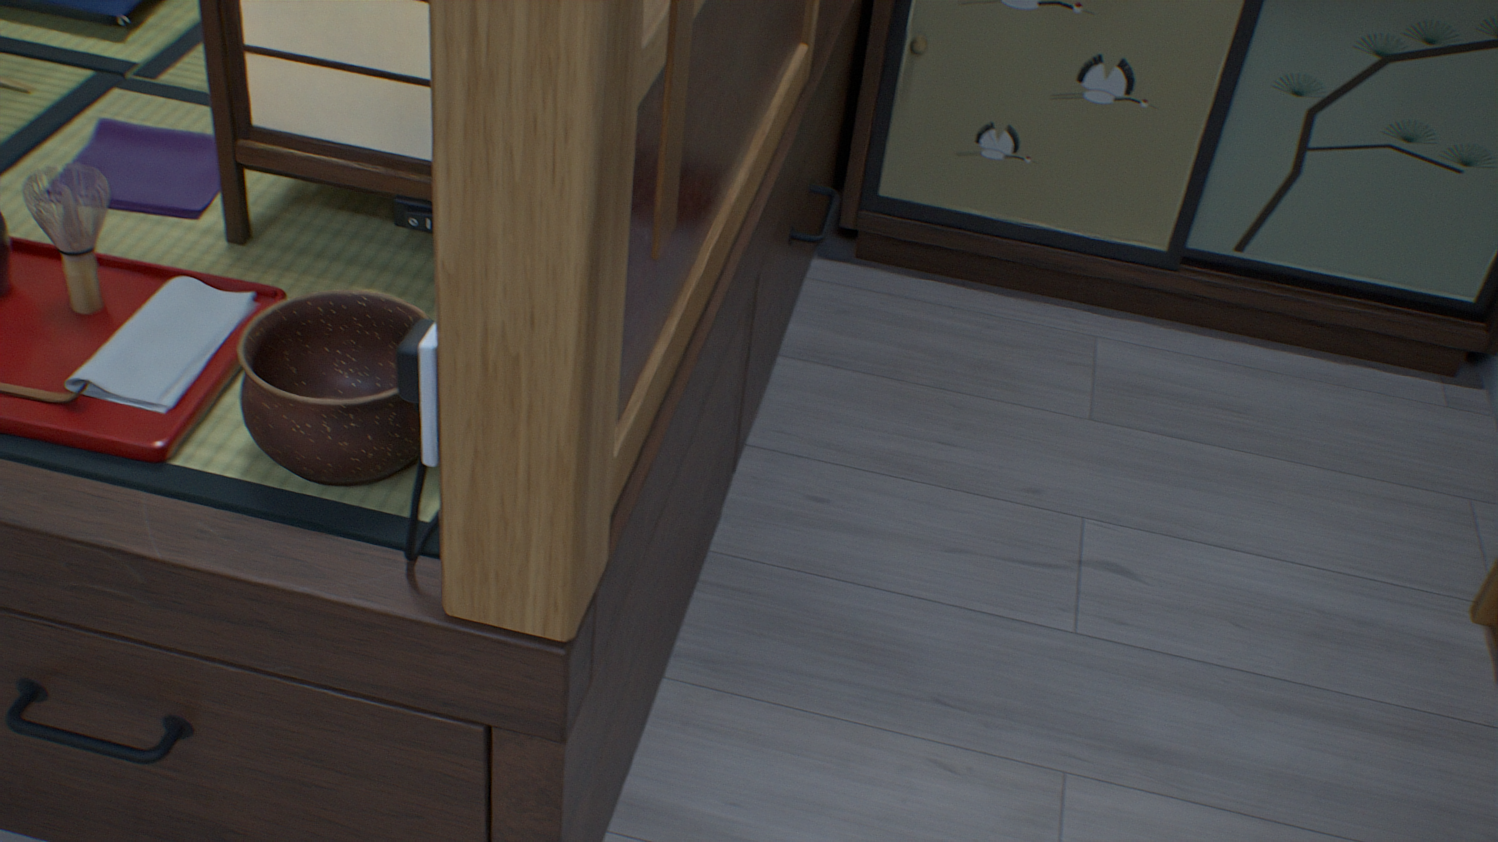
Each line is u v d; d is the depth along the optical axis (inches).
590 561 37.90
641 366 43.34
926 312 80.70
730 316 53.22
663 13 35.42
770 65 55.37
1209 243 79.15
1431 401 78.56
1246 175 76.61
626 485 43.15
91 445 41.65
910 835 54.30
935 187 79.81
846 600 63.27
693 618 61.66
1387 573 67.74
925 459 71.02
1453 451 75.34
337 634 39.20
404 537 40.44
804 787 55.53
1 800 47.17
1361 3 70.66
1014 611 63.68
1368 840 56.01
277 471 42.04
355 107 46.84
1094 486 70.62
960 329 79.74
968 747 57.71
